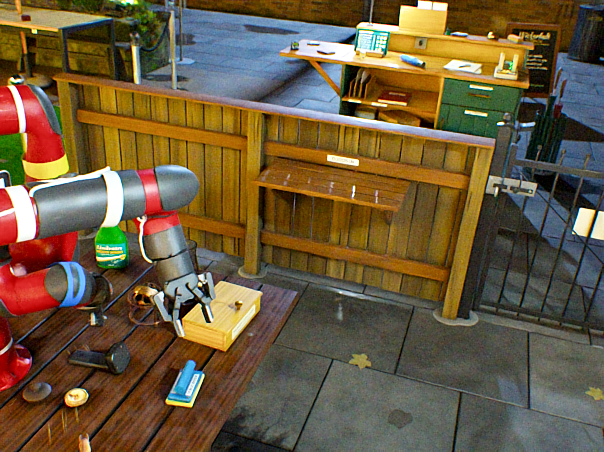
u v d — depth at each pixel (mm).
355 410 2613
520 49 4523
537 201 4703
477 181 2868
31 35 6905
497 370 2903
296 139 3143
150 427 1481
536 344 3101
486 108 4236
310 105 6622
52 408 1514
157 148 3431
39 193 940
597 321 3316
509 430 2564
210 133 3240
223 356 1729
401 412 2619
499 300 3165
